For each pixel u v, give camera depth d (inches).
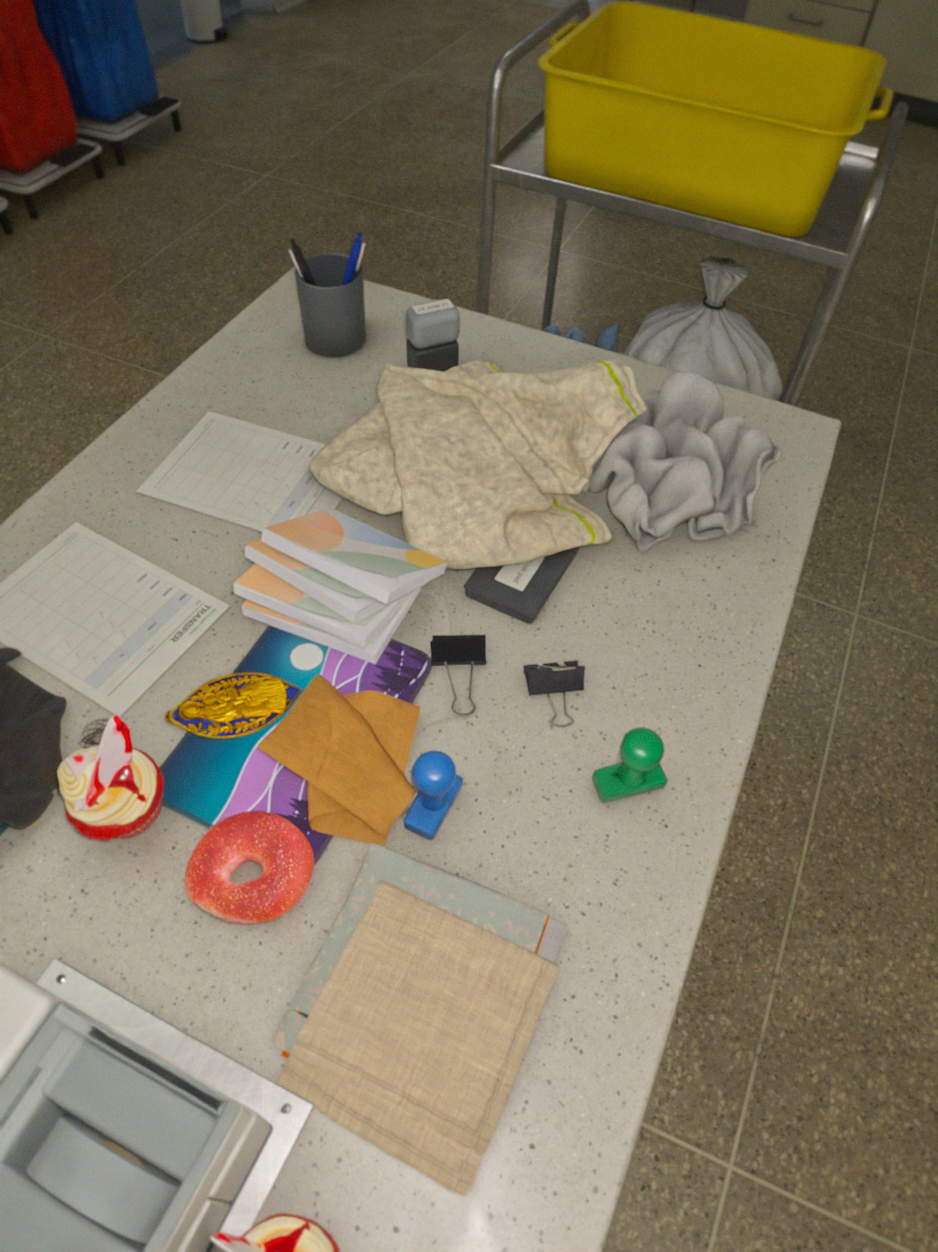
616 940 24.60
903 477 81.27
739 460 33.66
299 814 26.53
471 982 23.10
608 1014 23.33
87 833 24.39
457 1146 21.02
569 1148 21.28
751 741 28.93
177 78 136.15
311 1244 17.67
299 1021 22.61
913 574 73.43
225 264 100.62
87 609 31.32
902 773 61.20
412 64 142.79
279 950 24.08
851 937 53.70
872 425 86.04
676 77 59.17
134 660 29.99
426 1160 20.92
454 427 34.40
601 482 34.11
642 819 26.99
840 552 74.73
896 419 86.86
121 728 23.53
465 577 33.01
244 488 35.55
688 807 27.30
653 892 25.52
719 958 52.66
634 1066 22.52
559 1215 20.37
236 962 23.83
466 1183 20.66
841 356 93.42
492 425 35.98
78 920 24.37
